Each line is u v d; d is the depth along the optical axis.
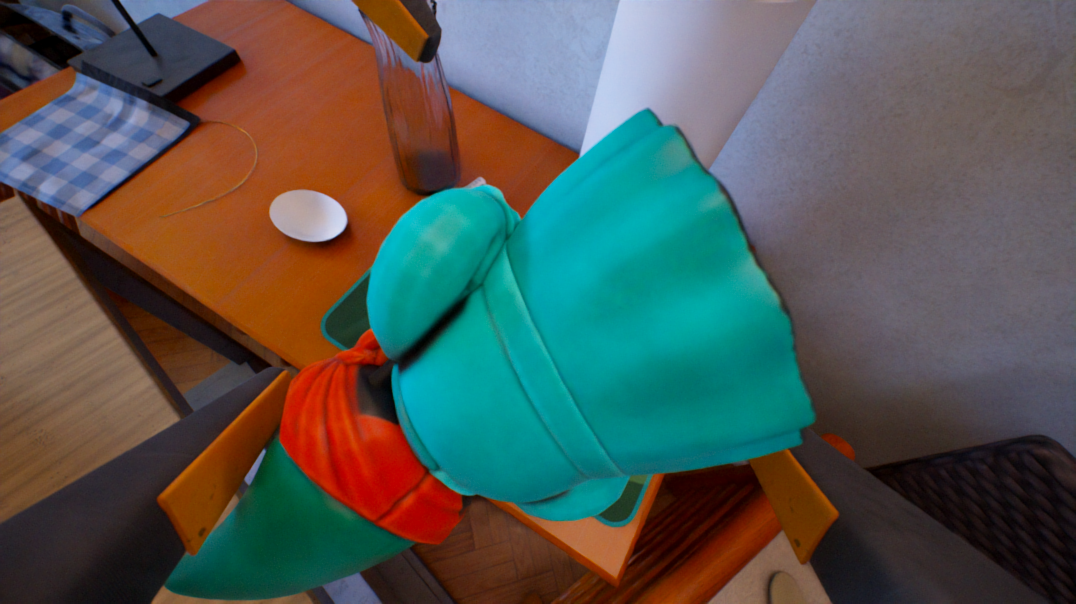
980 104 0.340
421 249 0.057
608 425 0.058
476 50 0.562
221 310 0.432
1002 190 0.376
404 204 0.518
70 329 0.450
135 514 0.057
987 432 0.599
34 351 0.436
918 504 0.529
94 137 0.506
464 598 0.948
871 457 0.797
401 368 0.066
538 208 0.062
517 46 0.524
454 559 0.979
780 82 0.403
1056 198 0.360
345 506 0.068
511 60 0.545
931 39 0.327
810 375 0.709
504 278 0.061
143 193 0.482
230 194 0.495
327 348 0.426
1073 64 0.299
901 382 0.613
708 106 0.301
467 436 0.062
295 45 0.626
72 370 0.432
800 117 0.417
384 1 0.082
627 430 0.058
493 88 0.596
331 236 0.467
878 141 0.397
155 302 0.711
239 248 0.465
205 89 0.565
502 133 0.594
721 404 0.054
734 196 0.524
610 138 0.059
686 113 0.307
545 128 0.602
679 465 0.066
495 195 0.070
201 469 0.066
